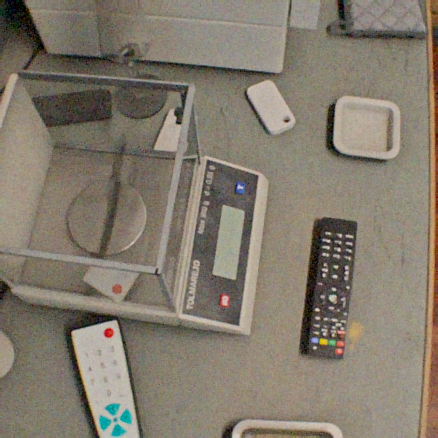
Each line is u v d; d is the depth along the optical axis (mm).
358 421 690
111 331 714
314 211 787
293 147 822
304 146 822
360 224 779
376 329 729
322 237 754
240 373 715
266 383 710
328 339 708
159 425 695
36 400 708
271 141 826
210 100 852
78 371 720
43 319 745
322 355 702
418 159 811
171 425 695
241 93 855
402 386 703
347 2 889
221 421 695
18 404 706
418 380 705
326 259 744
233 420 695
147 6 750
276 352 723
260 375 714
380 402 697
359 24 864
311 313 721
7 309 750
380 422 689
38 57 889
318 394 703
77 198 717
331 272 738
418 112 838
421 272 754
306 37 888
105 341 711
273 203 793
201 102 851
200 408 701
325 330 712
